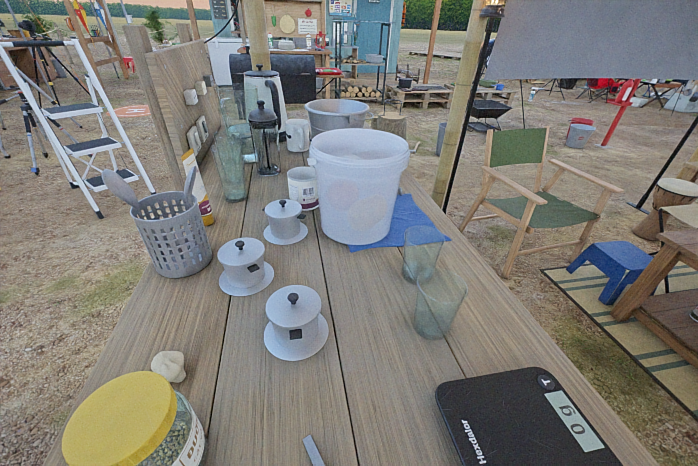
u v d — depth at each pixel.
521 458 0.319
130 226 2.163
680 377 1.339
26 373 1.268
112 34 6.457
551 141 4.097
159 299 0.506
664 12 1.718
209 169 0.940
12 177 2.731
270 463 0.324
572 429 0.343
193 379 0.397
